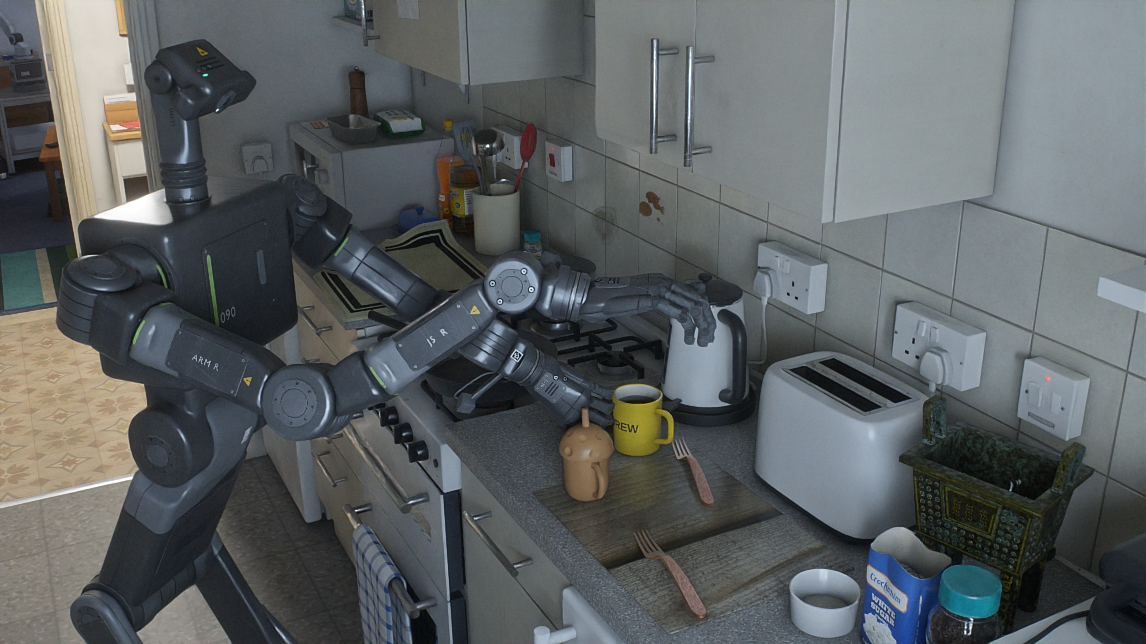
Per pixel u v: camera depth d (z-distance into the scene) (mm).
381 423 2188
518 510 1684
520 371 1647
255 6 3286
